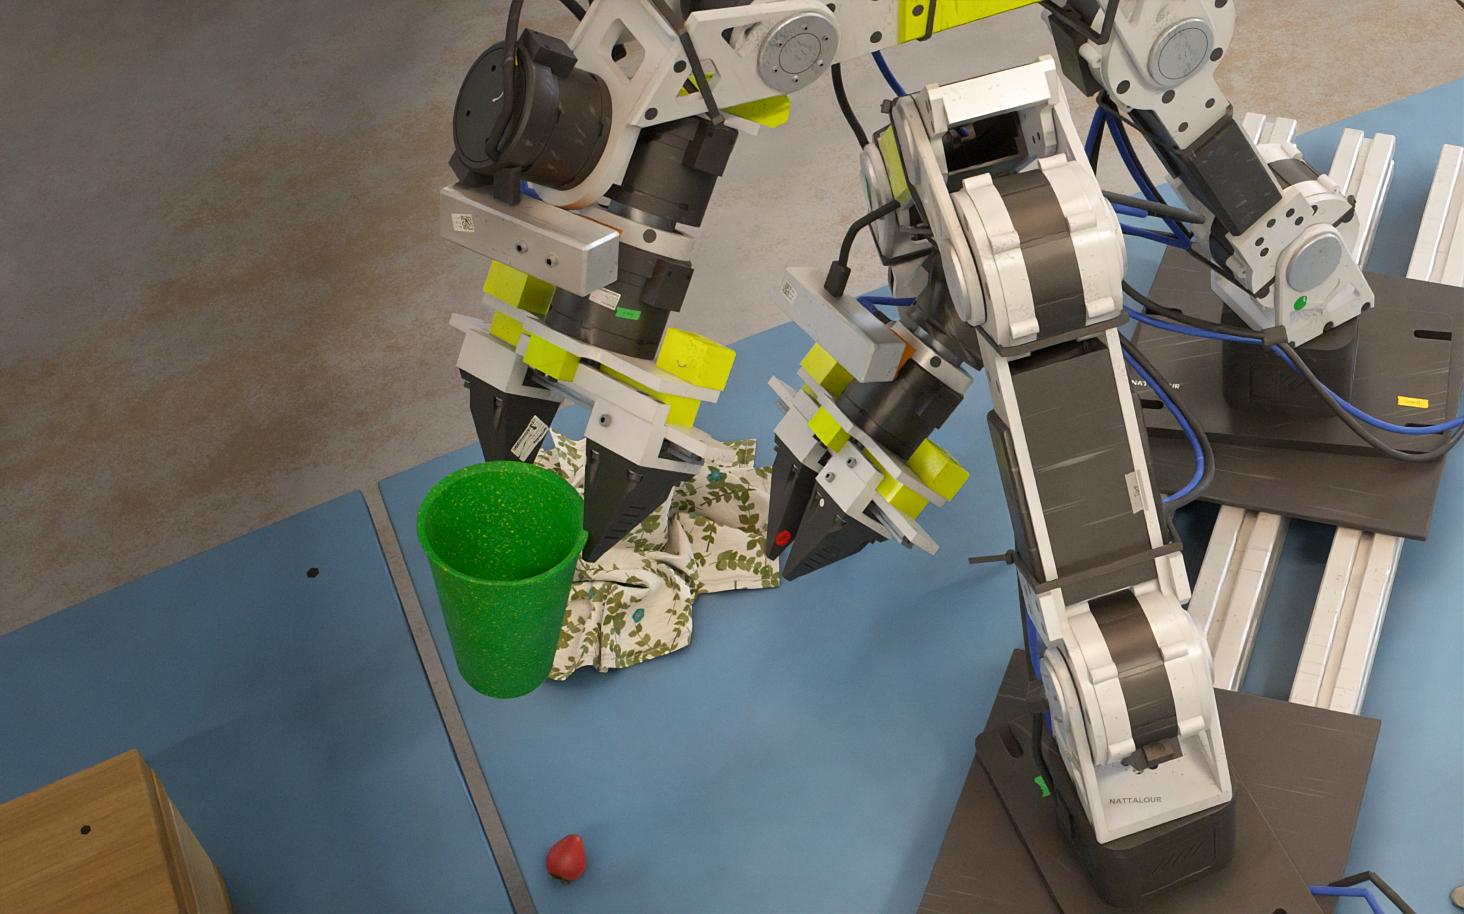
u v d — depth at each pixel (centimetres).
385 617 143.3
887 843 133.8
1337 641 140.4
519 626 106.3
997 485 152.1
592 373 104.8
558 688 140.2
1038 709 122.2
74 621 141.9
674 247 105.9
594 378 104.7
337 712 138.2
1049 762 123.6
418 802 134.2
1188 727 116.5
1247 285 138.8
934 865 127.7
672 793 135.5
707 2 103.0
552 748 137.2
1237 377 147.2
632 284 105.1
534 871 131.5
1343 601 142.3
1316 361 145.2
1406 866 134.0
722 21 99.2
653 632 142.8
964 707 140.4
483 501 108.9
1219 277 146.4
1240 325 145.5
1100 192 109.7
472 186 99.5
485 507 109.2
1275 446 148.6
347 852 131.6
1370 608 141.2
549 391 110.3
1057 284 106.8
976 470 152.9
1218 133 126.5
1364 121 177.2
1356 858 134.2
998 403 113.0
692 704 139.8
